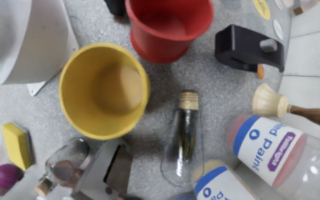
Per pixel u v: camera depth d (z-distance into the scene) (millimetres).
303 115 84
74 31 108
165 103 152
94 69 104
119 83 133
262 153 95
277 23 136
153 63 137
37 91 114
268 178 79
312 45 88
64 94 70
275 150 80
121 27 119
